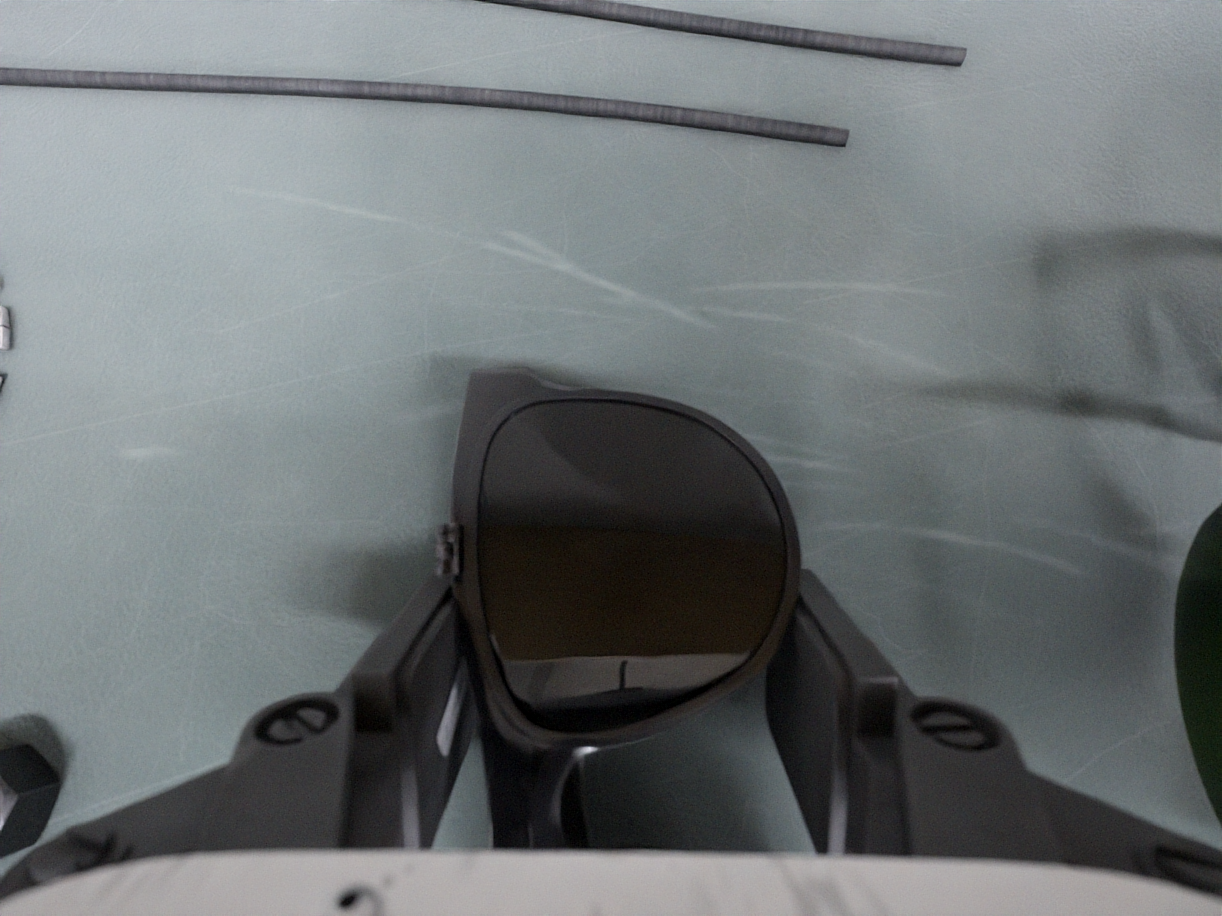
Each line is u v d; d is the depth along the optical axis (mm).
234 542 139
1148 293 151
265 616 134
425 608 100
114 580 137
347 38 180
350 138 170
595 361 149
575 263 157
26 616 136
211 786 72
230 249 161
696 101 171
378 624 133
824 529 137
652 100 171
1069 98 168
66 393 150
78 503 142
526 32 179
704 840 120
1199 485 137
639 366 149
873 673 80
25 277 160
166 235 162
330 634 133
